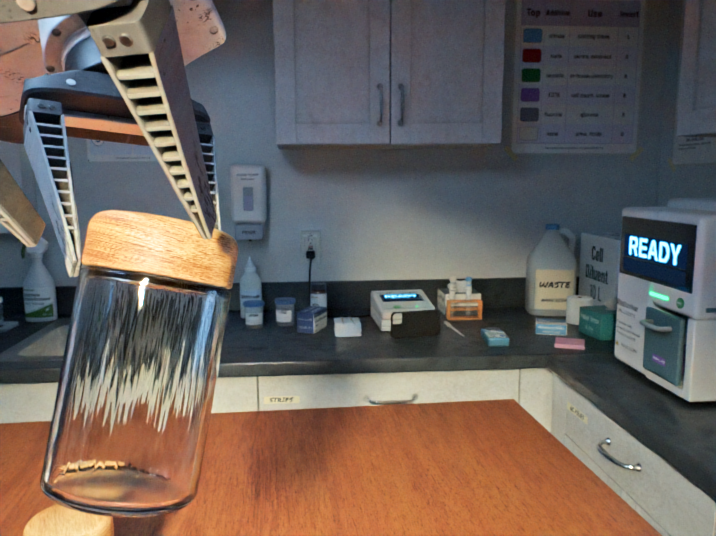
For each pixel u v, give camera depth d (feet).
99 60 1.430
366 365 5.402
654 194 7.525
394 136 6.146
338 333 6.155
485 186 7.365
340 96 6.081
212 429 4.172
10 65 1.684
